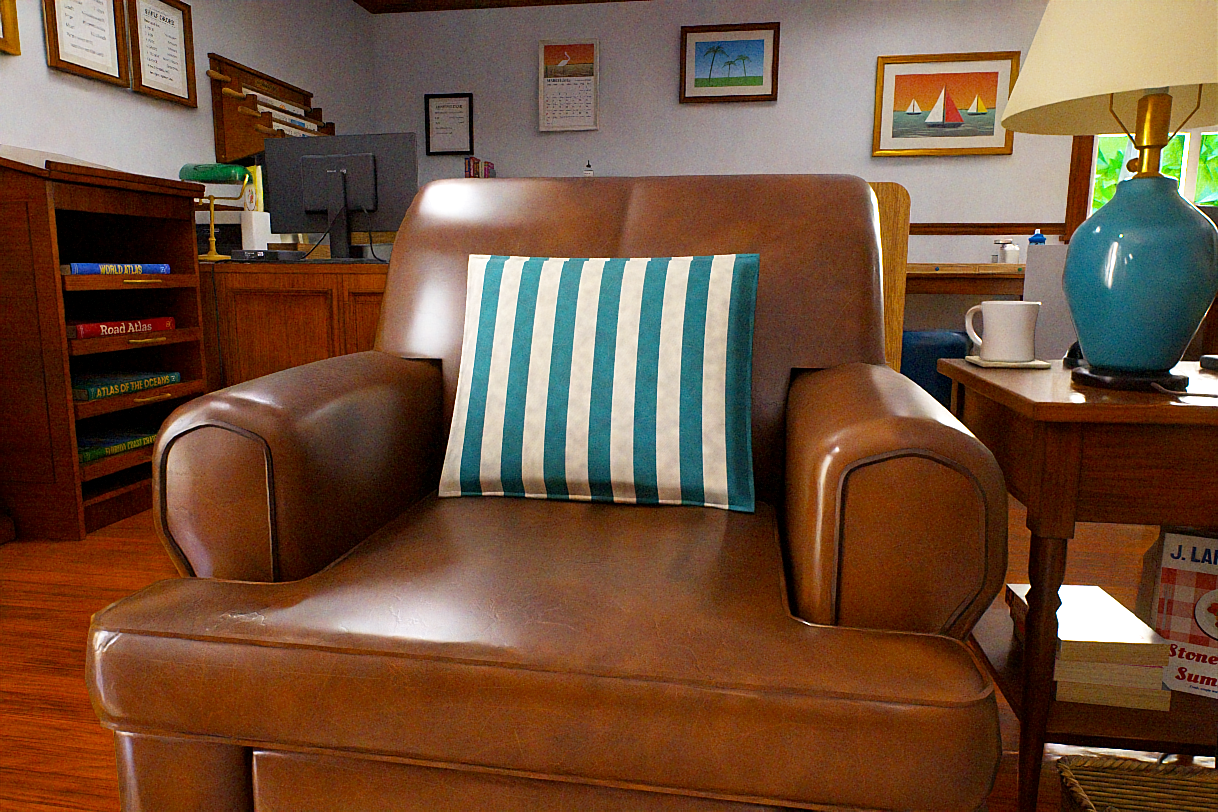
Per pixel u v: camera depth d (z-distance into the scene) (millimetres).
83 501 2242
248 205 3346
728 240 1241
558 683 656
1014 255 4020
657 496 1057
